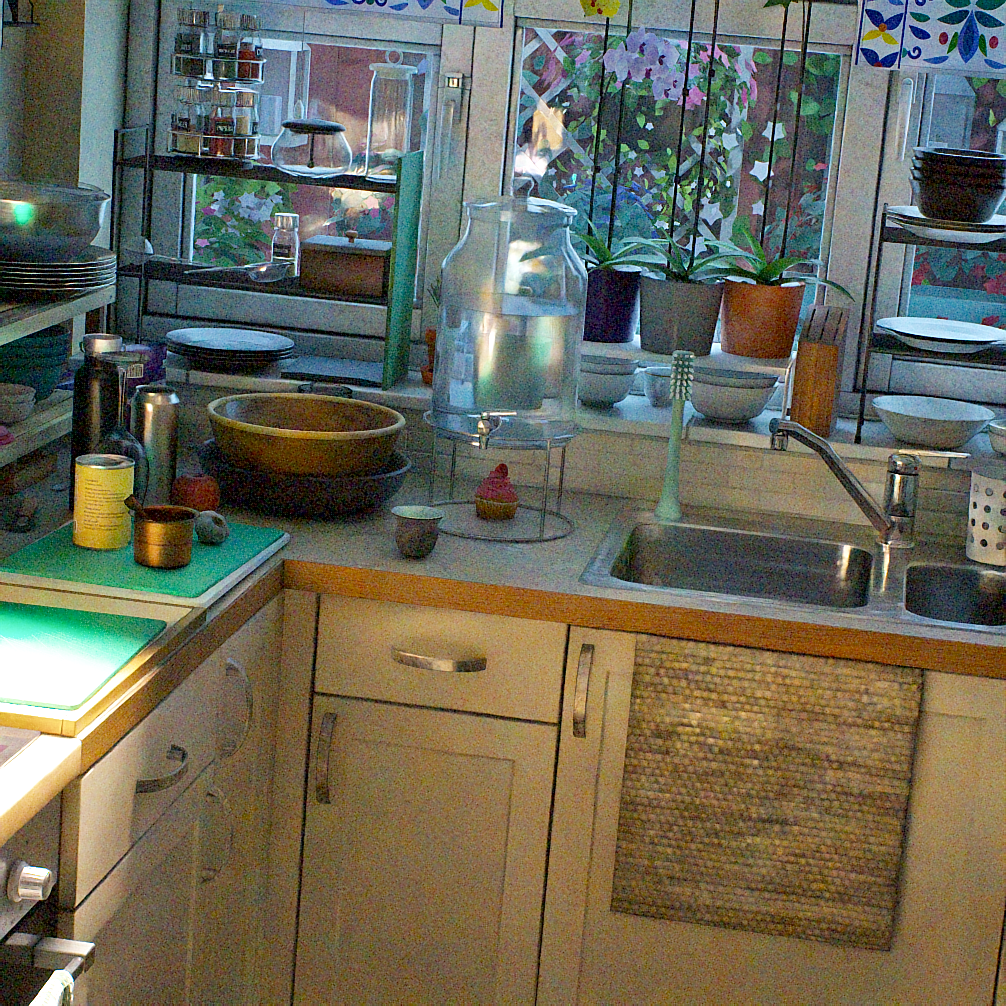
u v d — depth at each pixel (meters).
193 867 2.901
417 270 3.912
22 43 3.696
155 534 2.969
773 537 3.514
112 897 2.574
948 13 3.460
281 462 3.344
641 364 3.874
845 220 3.754
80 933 2.477
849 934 3.147
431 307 3.909
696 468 3.664
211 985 3.041
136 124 3.914
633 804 3.161
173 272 3.791
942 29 3.466
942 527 3.619
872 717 3.081
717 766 3.128
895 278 3.773
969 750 3.081
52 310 3.277
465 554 3.260
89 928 2.506
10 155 3.700
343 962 3.292
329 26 3.842
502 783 3.198
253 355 3.753
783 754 3.111
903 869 3.129
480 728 3.182
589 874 3.202
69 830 2.432
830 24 3.696
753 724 3.108
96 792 2.475
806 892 3.146
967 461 3.578
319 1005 3.306
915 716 3.071
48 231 3.289
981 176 3.518
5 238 3.282
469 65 3.817
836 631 3.052
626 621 3.096
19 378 3.387
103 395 3.266
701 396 3.669
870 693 3.074
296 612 3.192
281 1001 3.314
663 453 3.668
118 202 3.944
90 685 2.499
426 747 3.200
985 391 3.786
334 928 3.278
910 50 3.498
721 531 3.525
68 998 2.338
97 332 3.516
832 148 3.753
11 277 3.267
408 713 3.195
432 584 3.130
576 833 3.190
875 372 3.809
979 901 3.115
